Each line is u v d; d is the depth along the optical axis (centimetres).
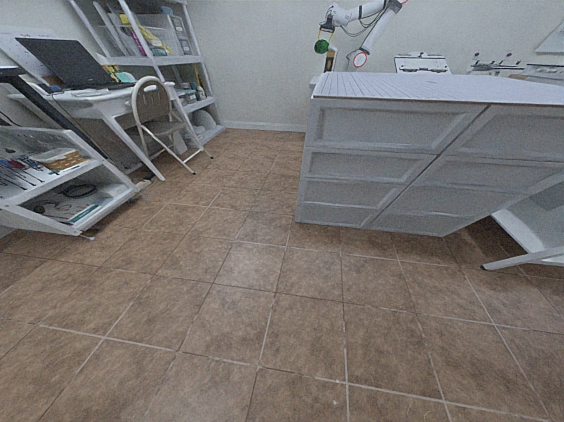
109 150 154.9
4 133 93.5
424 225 102.5
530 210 97.9
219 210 125.7
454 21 145.0
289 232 111.1
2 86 97.8
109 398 57.5
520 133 51.5
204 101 199.8
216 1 153.3
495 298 82.1
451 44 156.7
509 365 64.5
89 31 128.3
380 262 95.7
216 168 170.6
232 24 164.6
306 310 77.6
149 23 148.6
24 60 100.4
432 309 78.4
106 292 82.6
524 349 68.0
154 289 83.9
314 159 70.2
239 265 93.6
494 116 48.4
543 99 46.7
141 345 68.0
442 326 73.5
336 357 65.8
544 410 56.4
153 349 67.1
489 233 112.0
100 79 122.9
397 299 81.4
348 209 96.4
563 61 156.4
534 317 76.3
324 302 80.2
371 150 62.2
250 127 255.6
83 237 106.7
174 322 73.8
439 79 80.2
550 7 132.9
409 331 72.1
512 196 71.9
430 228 104.5
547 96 50.0
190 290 83.7
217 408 56.1
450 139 54.7
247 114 240.0
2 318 74.4
